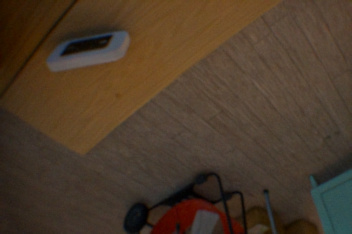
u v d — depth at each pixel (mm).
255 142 1603
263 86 1348
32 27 319
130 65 385
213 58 1204
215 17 360
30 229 1870
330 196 1698
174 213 1761
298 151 1717
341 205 1624
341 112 1548
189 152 1574
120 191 1715
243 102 1395
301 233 2215
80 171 1539
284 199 2066
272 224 1790
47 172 1501
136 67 389
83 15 325
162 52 381
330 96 1456
